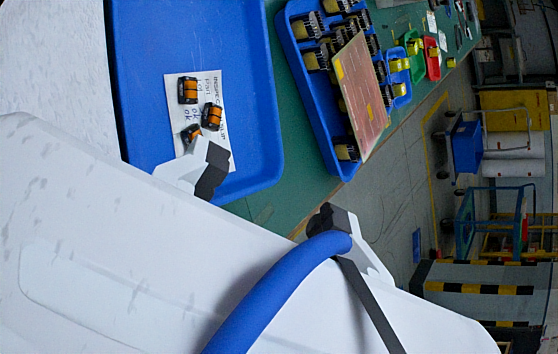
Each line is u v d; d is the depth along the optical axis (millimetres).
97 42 361
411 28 1190
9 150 93
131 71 436
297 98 695
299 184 698
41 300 76
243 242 121
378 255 2862
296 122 692
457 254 4078
